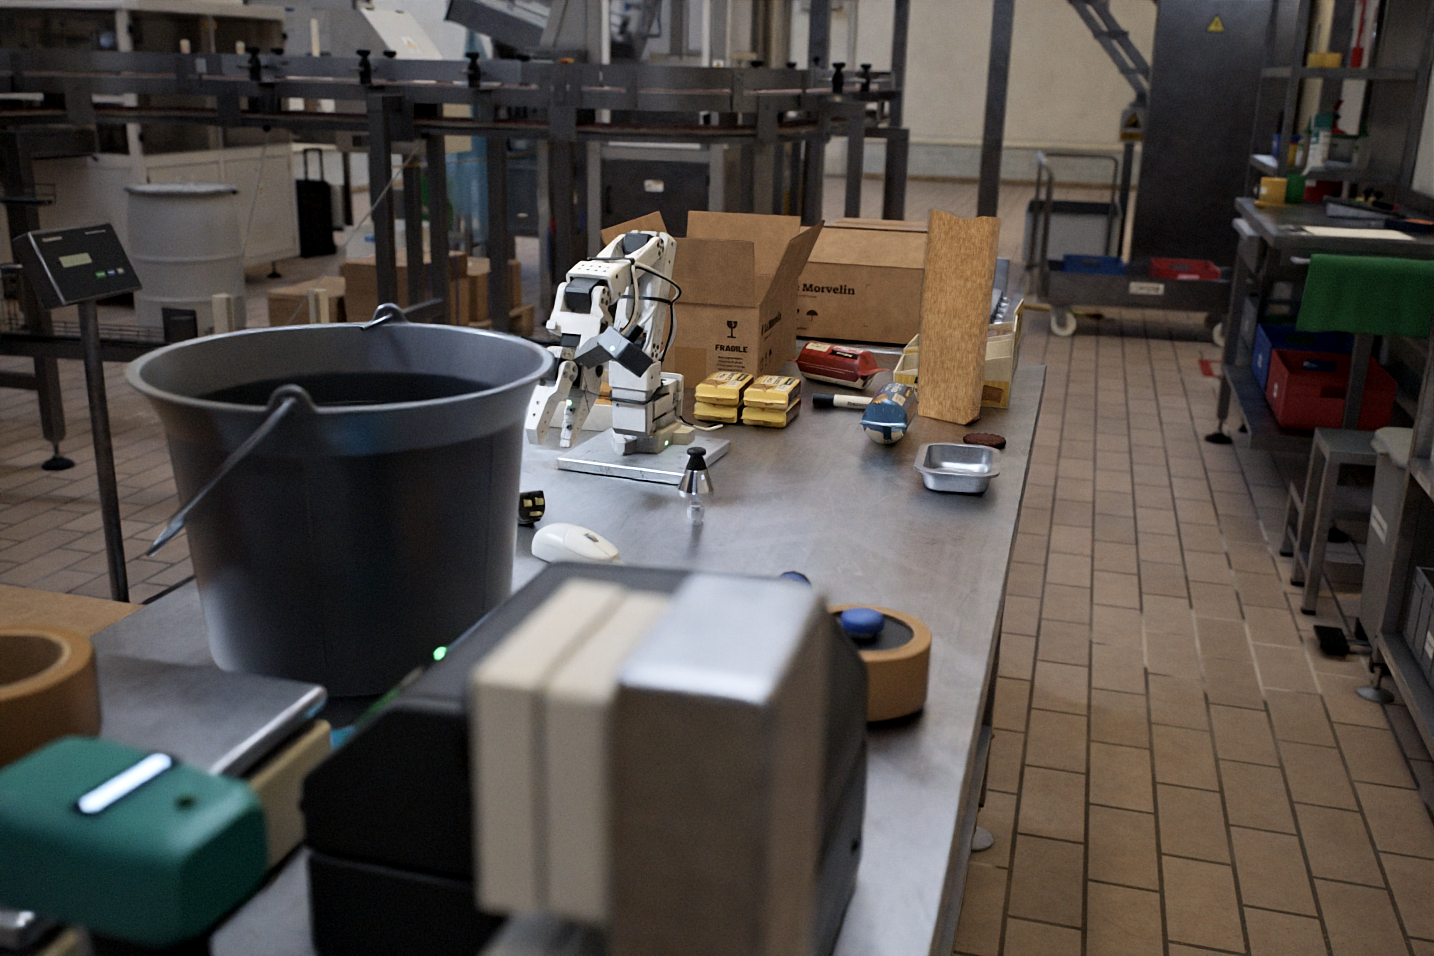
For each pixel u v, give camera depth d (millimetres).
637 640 386
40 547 3668
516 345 1110
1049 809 2490
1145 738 2767
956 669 1053
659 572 758
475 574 1003
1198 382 6025
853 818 729
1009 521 1405
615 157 6589
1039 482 4486
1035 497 4326
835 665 710
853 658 735
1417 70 4710
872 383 2008
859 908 750
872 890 766
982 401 1884
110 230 2963
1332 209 4263
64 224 7020
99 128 7366
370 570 946
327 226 9121
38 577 3459
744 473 1547
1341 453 3300
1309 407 4036
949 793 872
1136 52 8305
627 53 7714
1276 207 4542
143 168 6829
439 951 632
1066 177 16281
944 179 16670
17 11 6821
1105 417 5364
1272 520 4160
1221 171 7802
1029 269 8255
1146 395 5753
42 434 4743
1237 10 7547
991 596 1202
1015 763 2653
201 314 5780
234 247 5852
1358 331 3701
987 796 2530
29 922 583
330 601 948
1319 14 7324
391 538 942
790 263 1971
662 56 6981
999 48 6749
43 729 691
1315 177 4898
